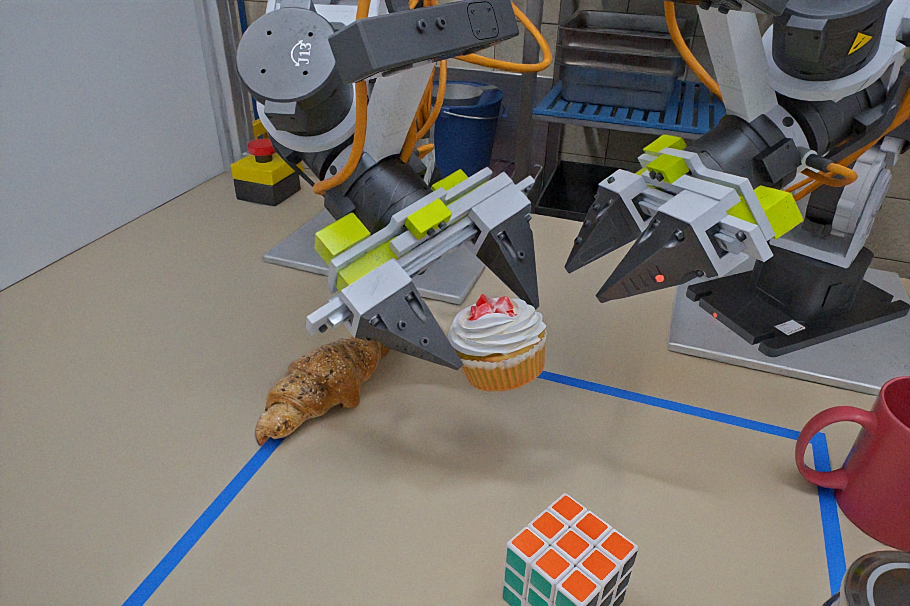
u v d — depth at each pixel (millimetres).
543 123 2110
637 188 449
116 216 828
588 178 2092
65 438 513
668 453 516
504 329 407
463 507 466
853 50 340
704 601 406
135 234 821
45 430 520
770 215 361
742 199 356
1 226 684
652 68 1545
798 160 386
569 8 1883
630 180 453
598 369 607
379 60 317
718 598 408
